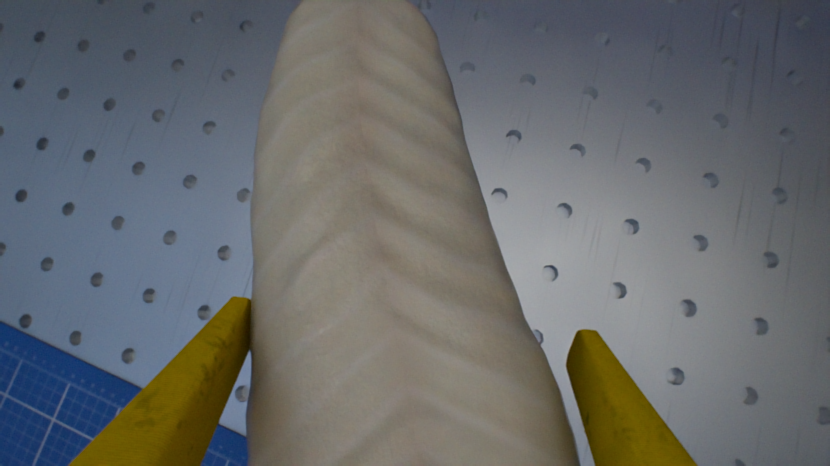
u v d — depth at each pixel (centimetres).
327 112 9.1
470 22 39.5
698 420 32.2
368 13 9.9
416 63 9.7
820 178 34.4
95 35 42.9
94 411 36.1
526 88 37.9
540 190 36.3
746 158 35.2
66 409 36.4
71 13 43.6
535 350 8.6
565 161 36.5
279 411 7.6
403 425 7.7
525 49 38.6
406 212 8.6
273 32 41.1
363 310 8.1
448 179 9.0
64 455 35.7
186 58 41.5
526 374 8.2
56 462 35.7
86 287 38.3
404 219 8.6
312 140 8.9
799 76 36.3
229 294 37.1
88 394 36.4
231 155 39.3
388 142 9.1
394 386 7.8
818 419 32.5
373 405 7.7
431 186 8.8
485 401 7.9
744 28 37.1
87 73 42.2
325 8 9.9
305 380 7.7
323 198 8.6
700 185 35.2
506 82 38.2
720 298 33.6
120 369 36.8
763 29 37.0
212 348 7.6
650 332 33.6
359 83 9.4
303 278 8.2
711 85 36.5
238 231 38.0
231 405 35.5
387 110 9.3
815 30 36.6
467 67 39.7
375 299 8.2
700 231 34.6
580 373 9.0
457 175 9.1
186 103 40.6
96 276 39.0
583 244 35.2
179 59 41.6
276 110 9.3
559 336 34.2
